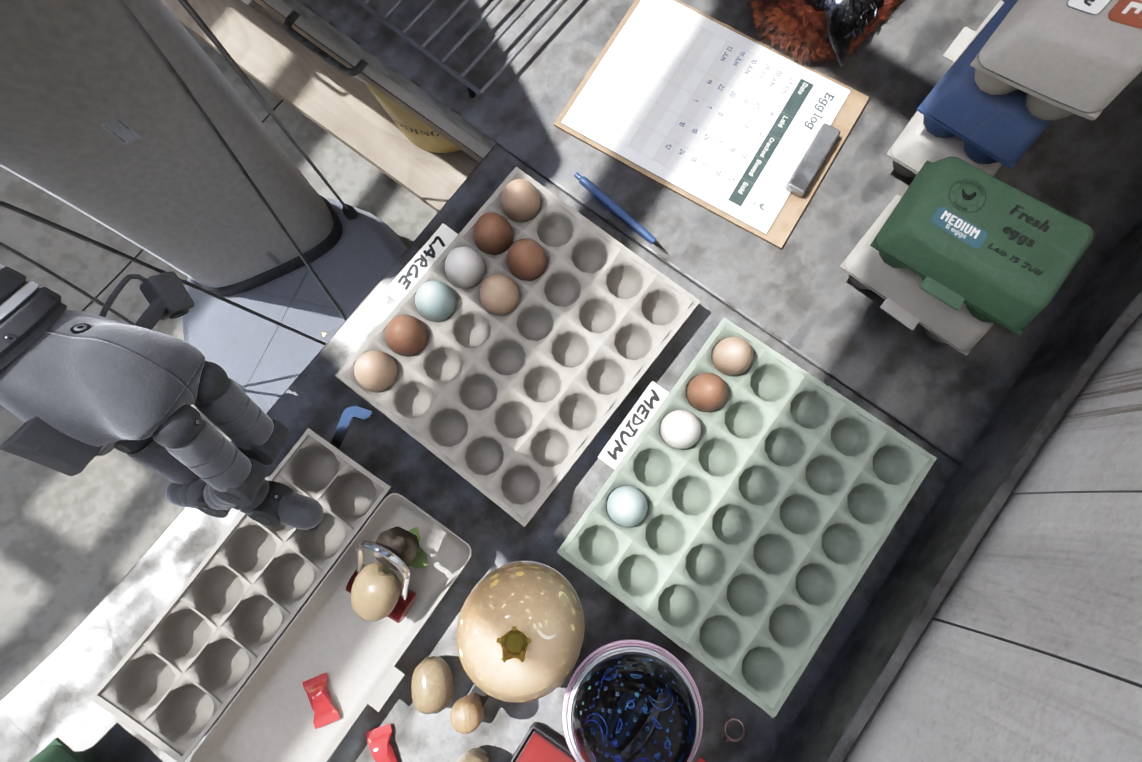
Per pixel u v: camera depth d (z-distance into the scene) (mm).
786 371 687
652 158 755
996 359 715
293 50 1466
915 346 718
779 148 757
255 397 1422
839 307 727
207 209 1173
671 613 664
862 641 632
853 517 668
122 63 871
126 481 1569
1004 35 561
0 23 796
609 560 660
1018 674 466
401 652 631
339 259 1478
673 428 650
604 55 782
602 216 749
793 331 722
